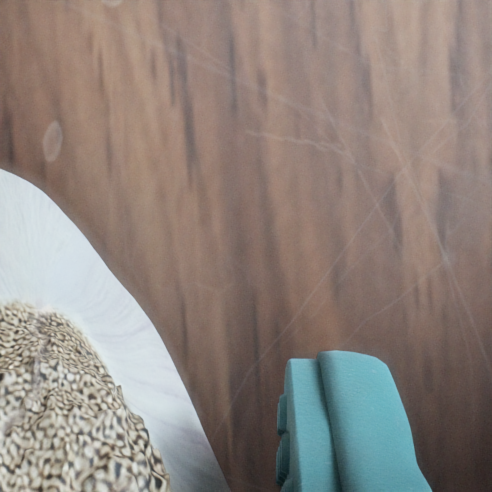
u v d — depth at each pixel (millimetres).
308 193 120
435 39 121
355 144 120
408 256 120
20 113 119
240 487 118
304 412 80
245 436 119
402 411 83
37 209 101
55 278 95
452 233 120
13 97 120
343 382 85
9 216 95
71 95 120
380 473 68
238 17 121
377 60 121
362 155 120
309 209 120
